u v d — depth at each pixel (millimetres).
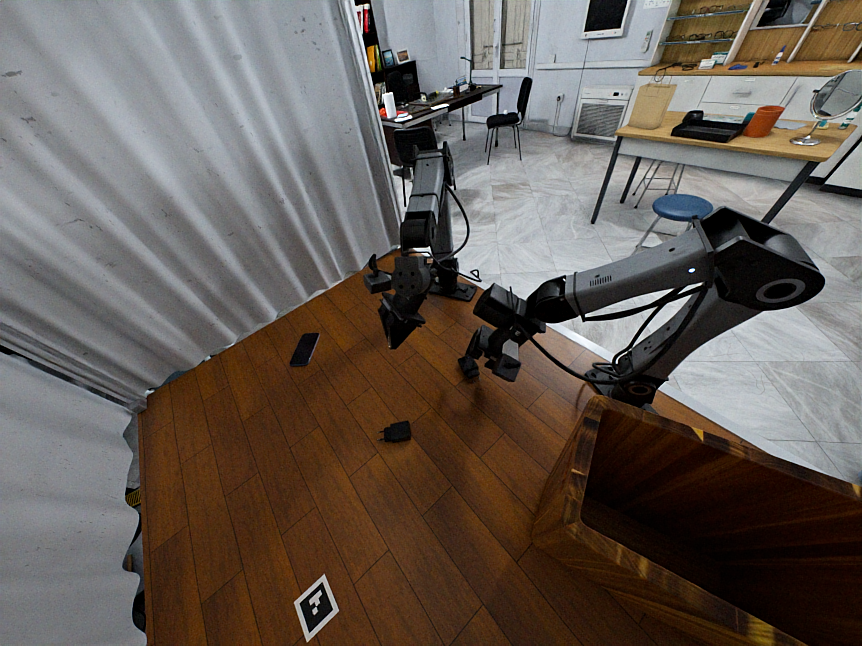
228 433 732
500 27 4124
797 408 1344
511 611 440
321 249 996
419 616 453
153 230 688
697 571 424
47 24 464
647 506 421
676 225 2406
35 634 392
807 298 307
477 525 521
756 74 2367
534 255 2437
